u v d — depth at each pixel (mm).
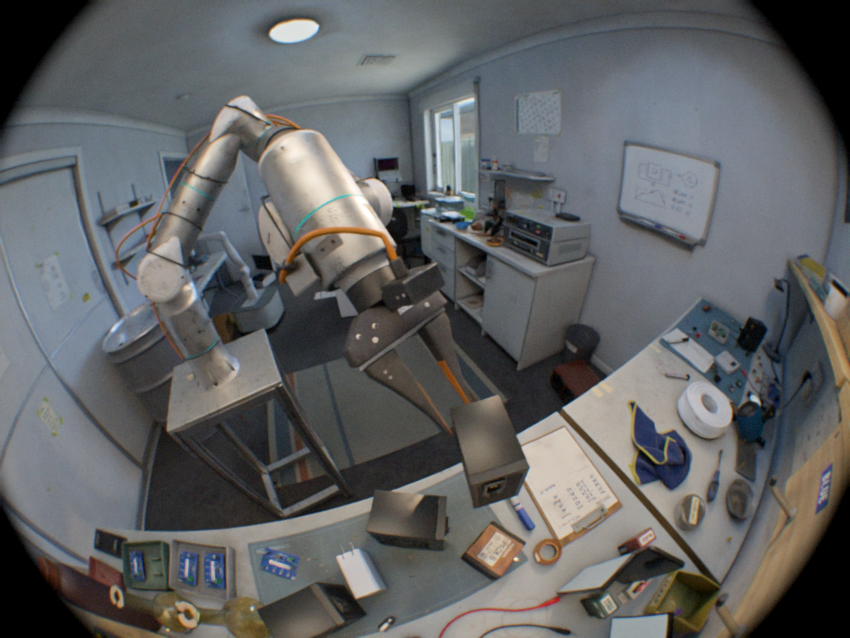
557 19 843
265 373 683
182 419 521
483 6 857
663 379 567
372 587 235
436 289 237
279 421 1533
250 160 2909
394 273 236
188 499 969
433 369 1908
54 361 500
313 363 2012
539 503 377
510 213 1607
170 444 1260
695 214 849
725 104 414
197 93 1314
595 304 1701
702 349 626
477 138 2302
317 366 1976
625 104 949
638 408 501
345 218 255
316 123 3021
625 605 170
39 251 392
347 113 3106
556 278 1504
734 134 458
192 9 338
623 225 1317
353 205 263
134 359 911
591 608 179
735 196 599
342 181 264
